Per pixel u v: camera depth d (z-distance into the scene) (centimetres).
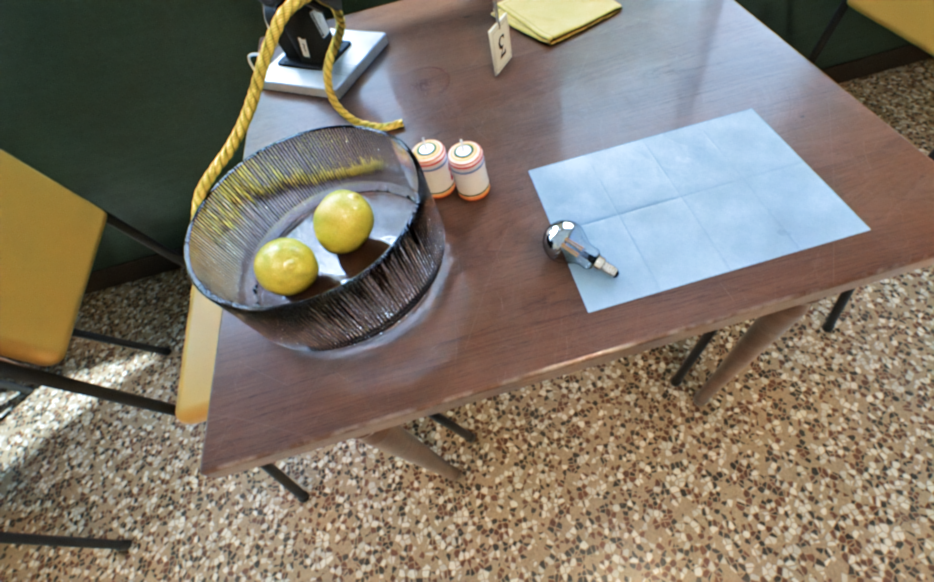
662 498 96.2
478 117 58.4
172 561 101.6
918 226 41.0
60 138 107.9
